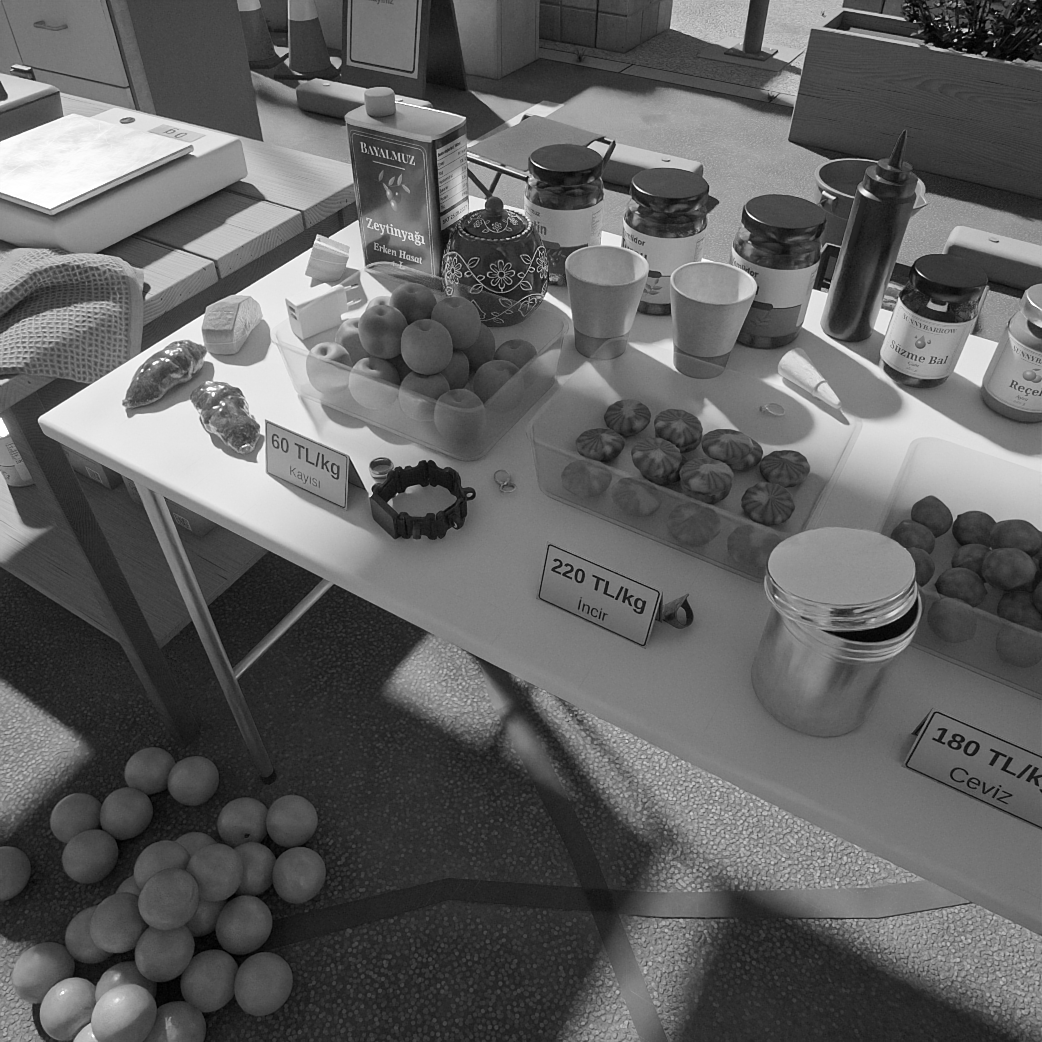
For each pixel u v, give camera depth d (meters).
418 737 1.358
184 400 0.801
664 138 3.174
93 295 0.897
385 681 1.434
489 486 0.717
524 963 1.114
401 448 0.752
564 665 0.587
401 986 1.093
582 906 1.167
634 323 0.901
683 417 0.712
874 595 0.474
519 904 1.169
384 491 0.683
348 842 1.232
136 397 0.786
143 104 1.793
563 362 0.848
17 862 1.144
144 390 0.787
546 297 0.938
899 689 0.573
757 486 0.688
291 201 1.113
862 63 2.876
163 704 1.252
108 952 1.080
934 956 1.118
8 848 1.156
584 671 0.584
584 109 3.391
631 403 0.766
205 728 1.365
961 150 2.880
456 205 0.892
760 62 3.855
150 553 1.340
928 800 0.515
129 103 2.477
